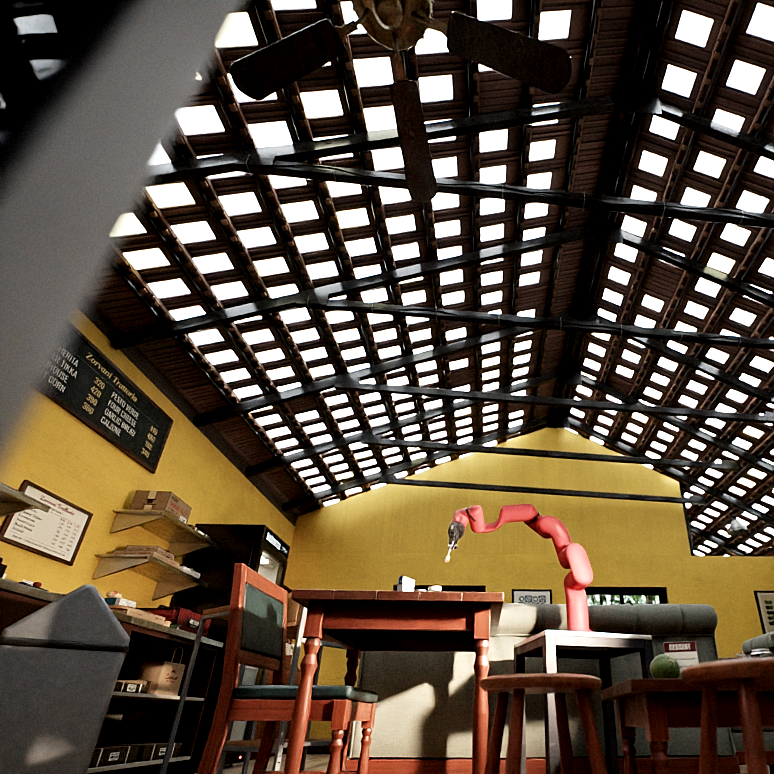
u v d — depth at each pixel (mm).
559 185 3836
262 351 4018
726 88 3161
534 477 6969
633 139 3637
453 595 1598
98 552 3210
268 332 3894
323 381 4503
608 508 6816
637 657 2360
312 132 2838
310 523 6499
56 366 2857
